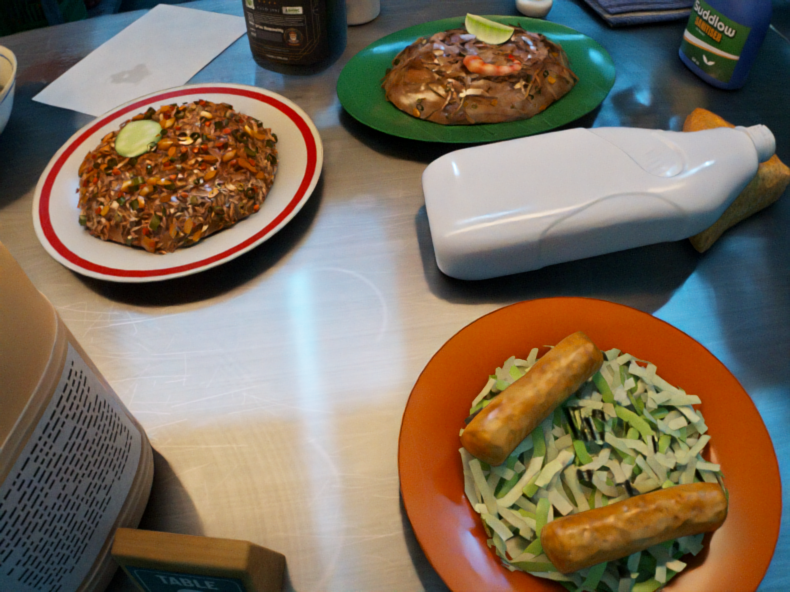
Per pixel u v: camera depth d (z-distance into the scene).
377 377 0.363
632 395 0.339
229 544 0.227
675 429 0.319
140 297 0.399
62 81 0.567
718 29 0.522
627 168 0.379
